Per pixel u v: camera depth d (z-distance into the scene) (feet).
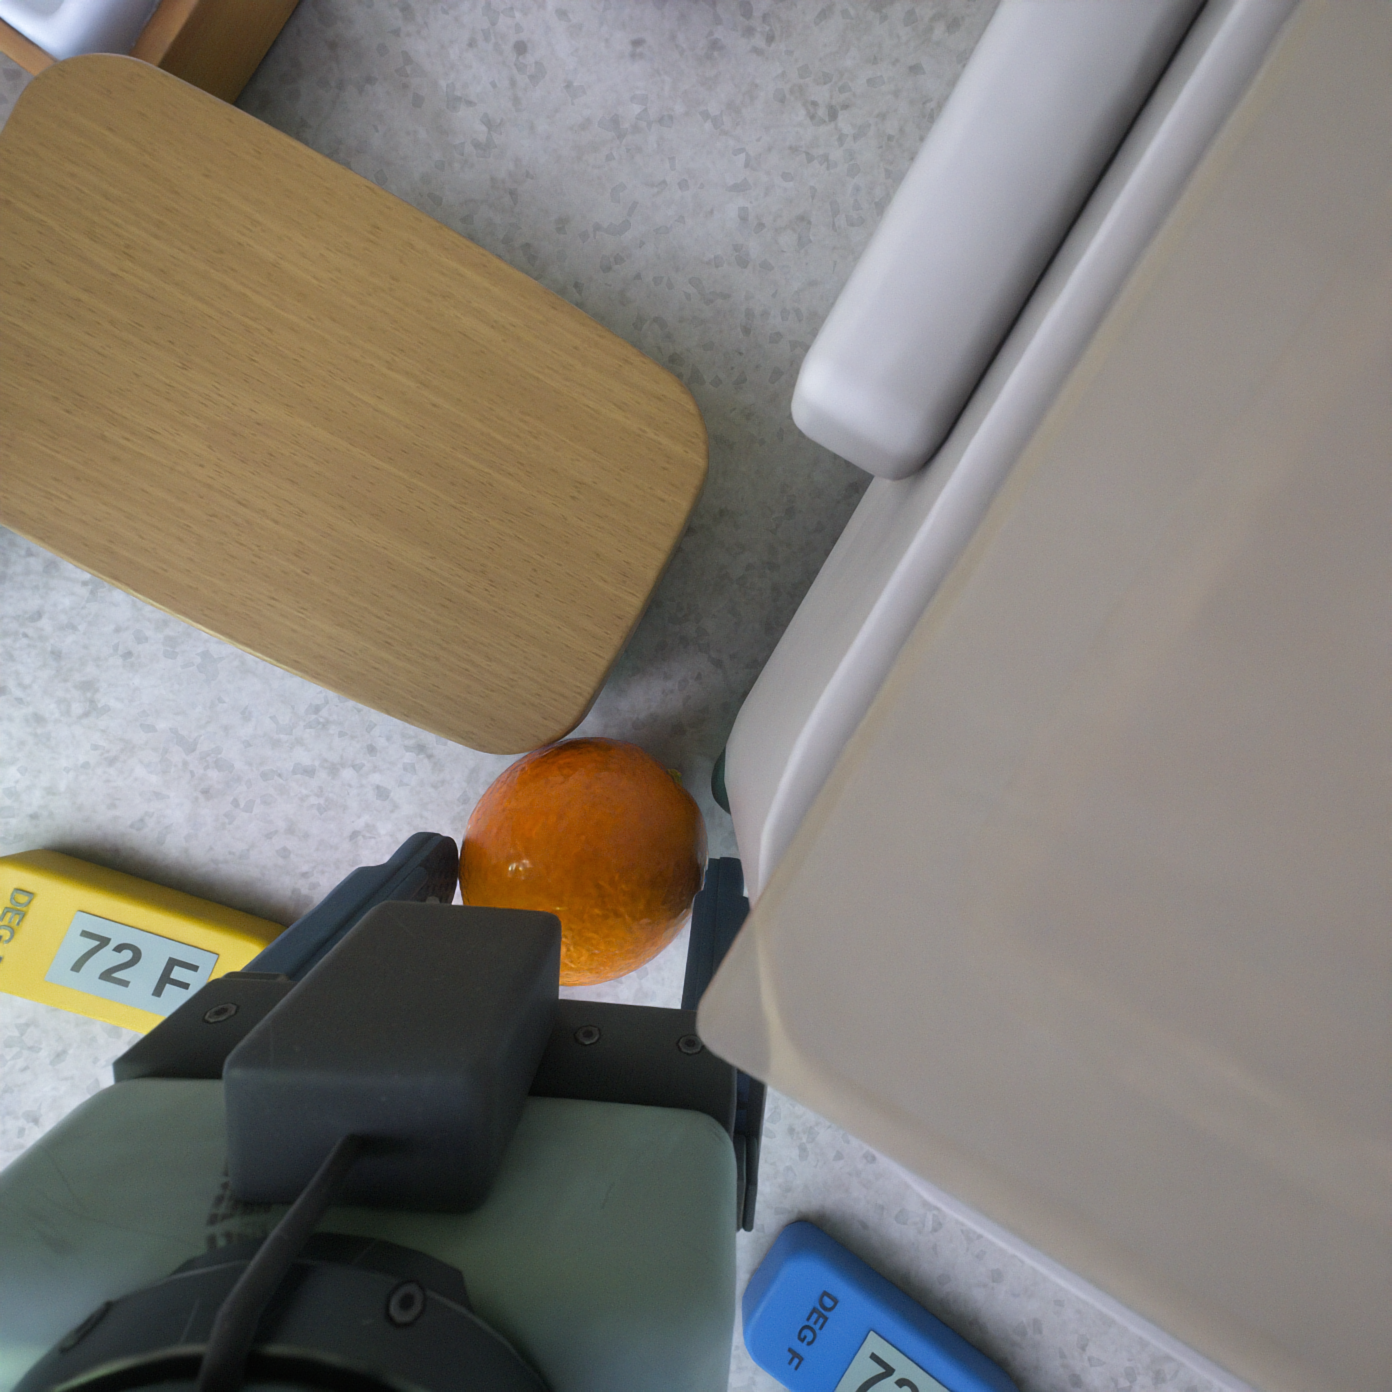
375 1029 0.295
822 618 0.389
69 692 0.852
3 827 0.854
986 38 0.298
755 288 0.851
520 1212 0.298
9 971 0.805
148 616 0.851
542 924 0.371
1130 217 0.234
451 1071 0.280
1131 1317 0.240
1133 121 0.306
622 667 0.857
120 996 0.805
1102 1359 0.876
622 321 0.850
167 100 0.640
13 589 0.850
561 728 0.651
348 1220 0.293
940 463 0.282
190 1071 0.365
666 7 0.845
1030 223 0.292
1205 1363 0.240
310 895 0.859
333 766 0.856
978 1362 0.845
